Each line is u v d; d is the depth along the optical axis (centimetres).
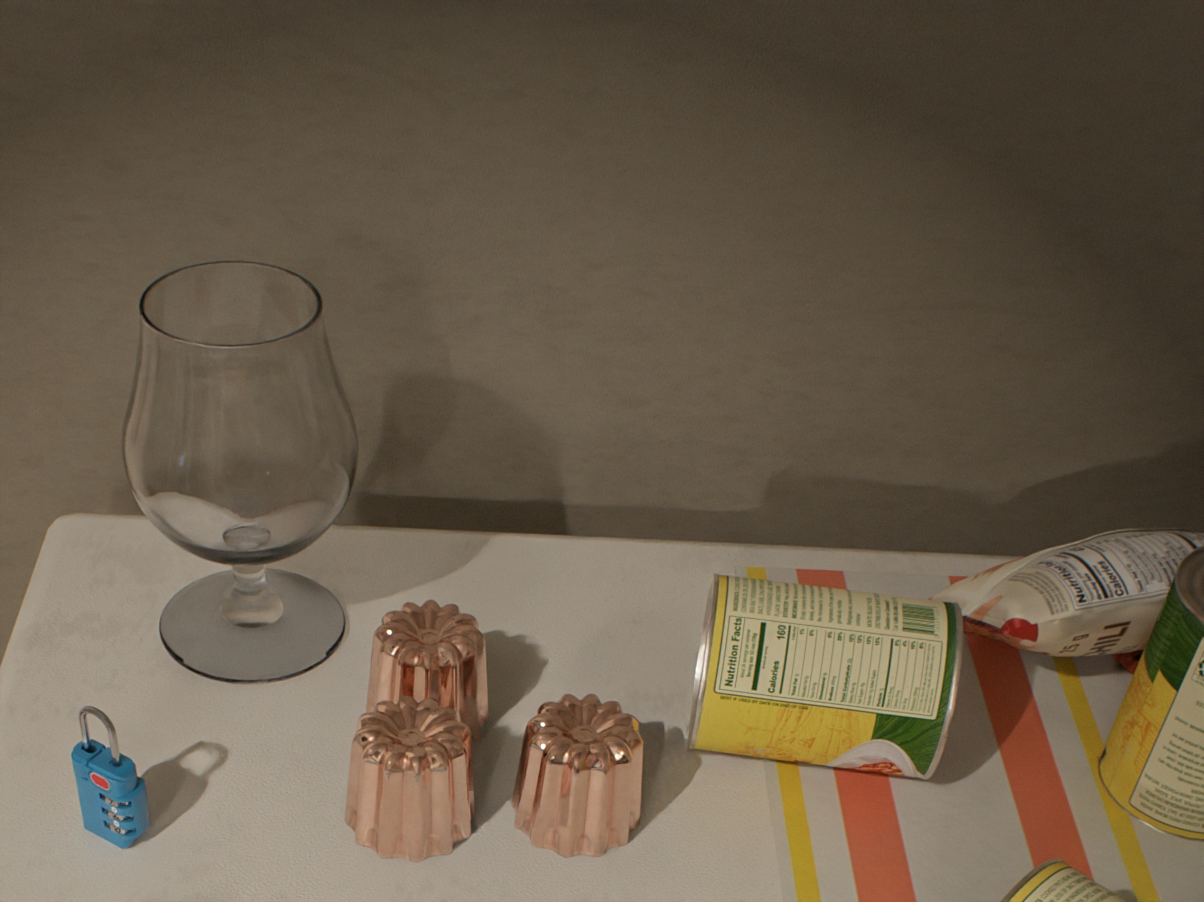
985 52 75.0
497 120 77.7
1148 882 69.2
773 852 69.7
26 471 91.8
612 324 84.8
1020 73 75.6
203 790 70.9
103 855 68.0
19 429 90.0
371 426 89.3
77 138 78.7
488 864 68.6
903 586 83.0
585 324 84.9
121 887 66.9
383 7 74.2
